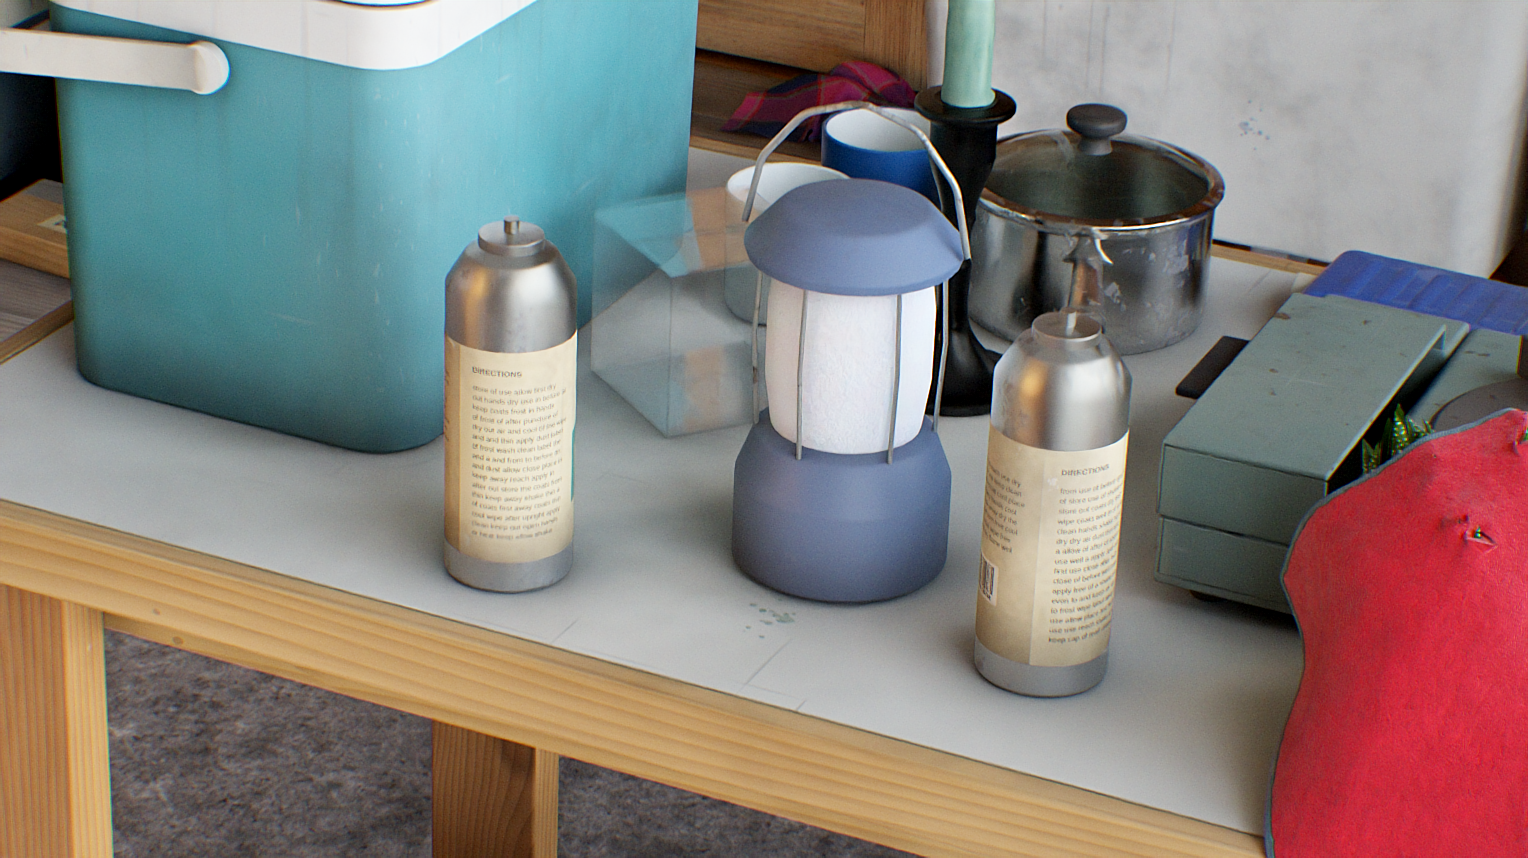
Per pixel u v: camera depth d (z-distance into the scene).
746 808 3.427
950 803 1.846
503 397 1.936
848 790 1.870
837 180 1.981
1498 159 3.181
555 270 1.929
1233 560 1.976
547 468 1.962
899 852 3.369
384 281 2.080
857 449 1.967
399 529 2.050
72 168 2.139
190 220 2.114
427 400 2.128
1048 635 1.891
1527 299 2.305
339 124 2.043
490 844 2.800
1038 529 1.867
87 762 2.176
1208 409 2.000
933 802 1.850
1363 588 1.781
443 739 2.780
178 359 2.159
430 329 2.110
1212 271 2.413
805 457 1.969
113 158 2.120
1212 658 1.954
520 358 1.927
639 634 1.954
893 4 4.027
